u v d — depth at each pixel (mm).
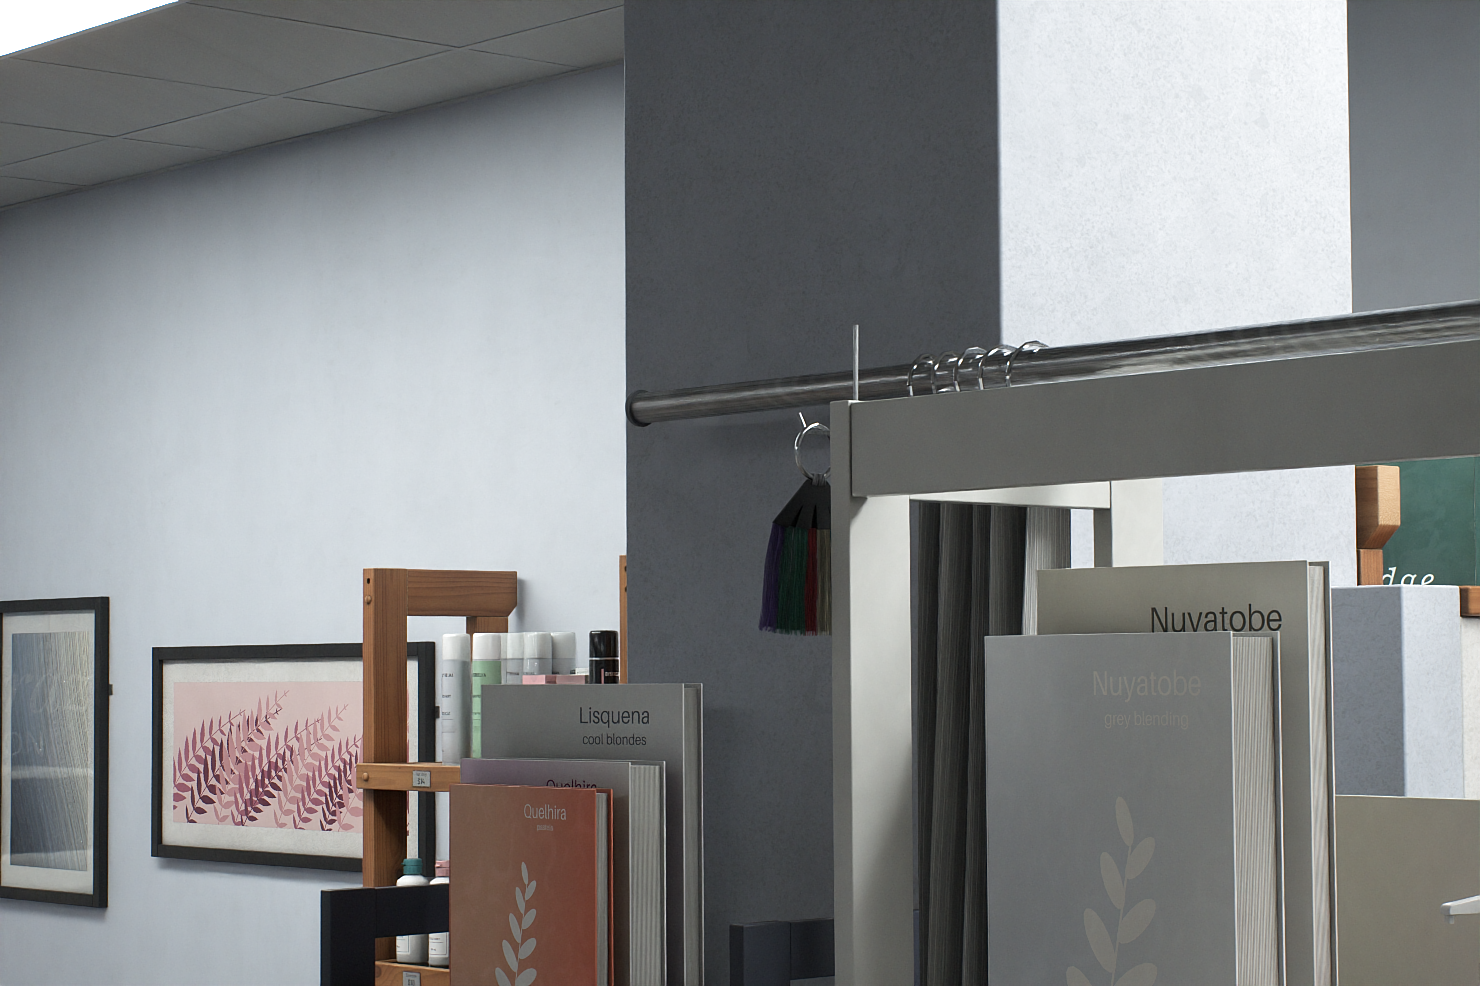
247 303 6528
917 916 2582
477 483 5905
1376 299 4351
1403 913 2234
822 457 2742
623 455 5581
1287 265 2852
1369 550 2946
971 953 2426
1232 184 2803
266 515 6447
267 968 6388
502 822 2723
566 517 5698
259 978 6409
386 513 6125
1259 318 2820
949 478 2118
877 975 2185
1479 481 3143
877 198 2700
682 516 2881
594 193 5668
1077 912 2152
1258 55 2837
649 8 2942
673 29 2914
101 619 6892
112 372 6933
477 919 2748
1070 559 2415
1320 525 2868
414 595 5609
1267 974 2062
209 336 6635
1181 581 2195
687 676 2868
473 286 5935
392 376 6126
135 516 6839
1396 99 4337
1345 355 1871
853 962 2170
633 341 2943
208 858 6525
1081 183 2661
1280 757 2075
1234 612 2162
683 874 2717
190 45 5448
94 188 7014
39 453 7167
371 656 5546
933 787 2472
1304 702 2119
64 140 6404
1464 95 4252
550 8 5166
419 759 5975
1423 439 1827
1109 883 2129
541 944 2673
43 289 7178
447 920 2968
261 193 6502
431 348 6031
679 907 2718
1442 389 1818
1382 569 2958
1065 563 2416
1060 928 2165
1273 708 2079
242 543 6512
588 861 2625
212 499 6605
